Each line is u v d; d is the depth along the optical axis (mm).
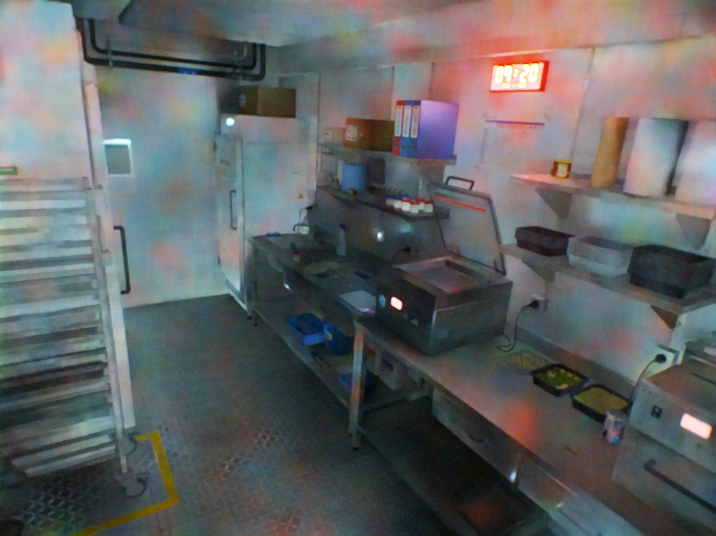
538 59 2252
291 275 3504
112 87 4126
